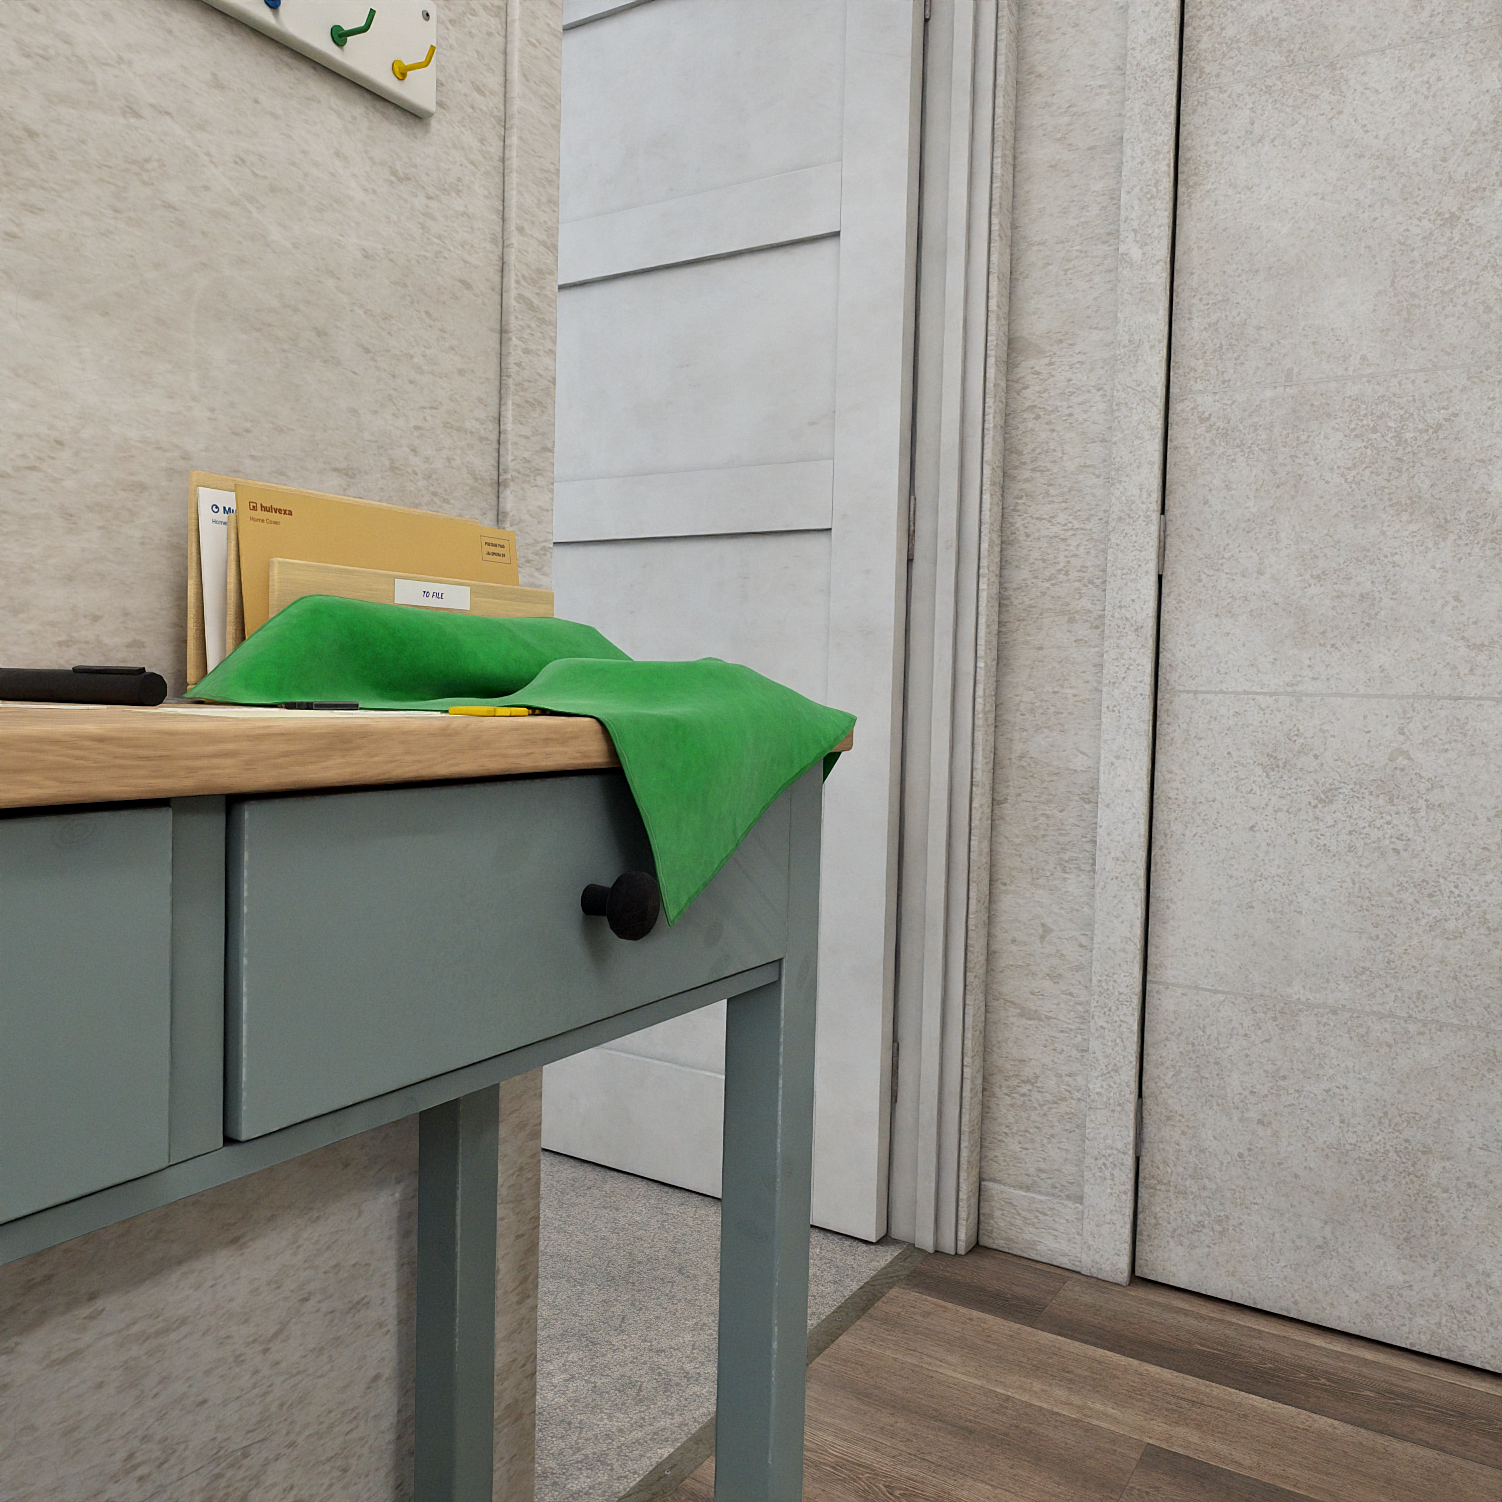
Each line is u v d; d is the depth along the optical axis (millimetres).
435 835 467
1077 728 1760
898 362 1772
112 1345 709
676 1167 2009
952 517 1769
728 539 1947
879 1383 1468
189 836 387
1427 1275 1548
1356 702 1576
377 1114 457
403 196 853
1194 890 1686
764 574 1913
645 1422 1379
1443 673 1525
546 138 951
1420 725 1539
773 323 1895
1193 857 1686
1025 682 1799
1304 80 1593
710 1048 1986
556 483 2111
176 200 712
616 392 2057
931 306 1792
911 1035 1833
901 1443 1352
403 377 859
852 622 1820
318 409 801
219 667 605
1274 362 1619
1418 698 1539
